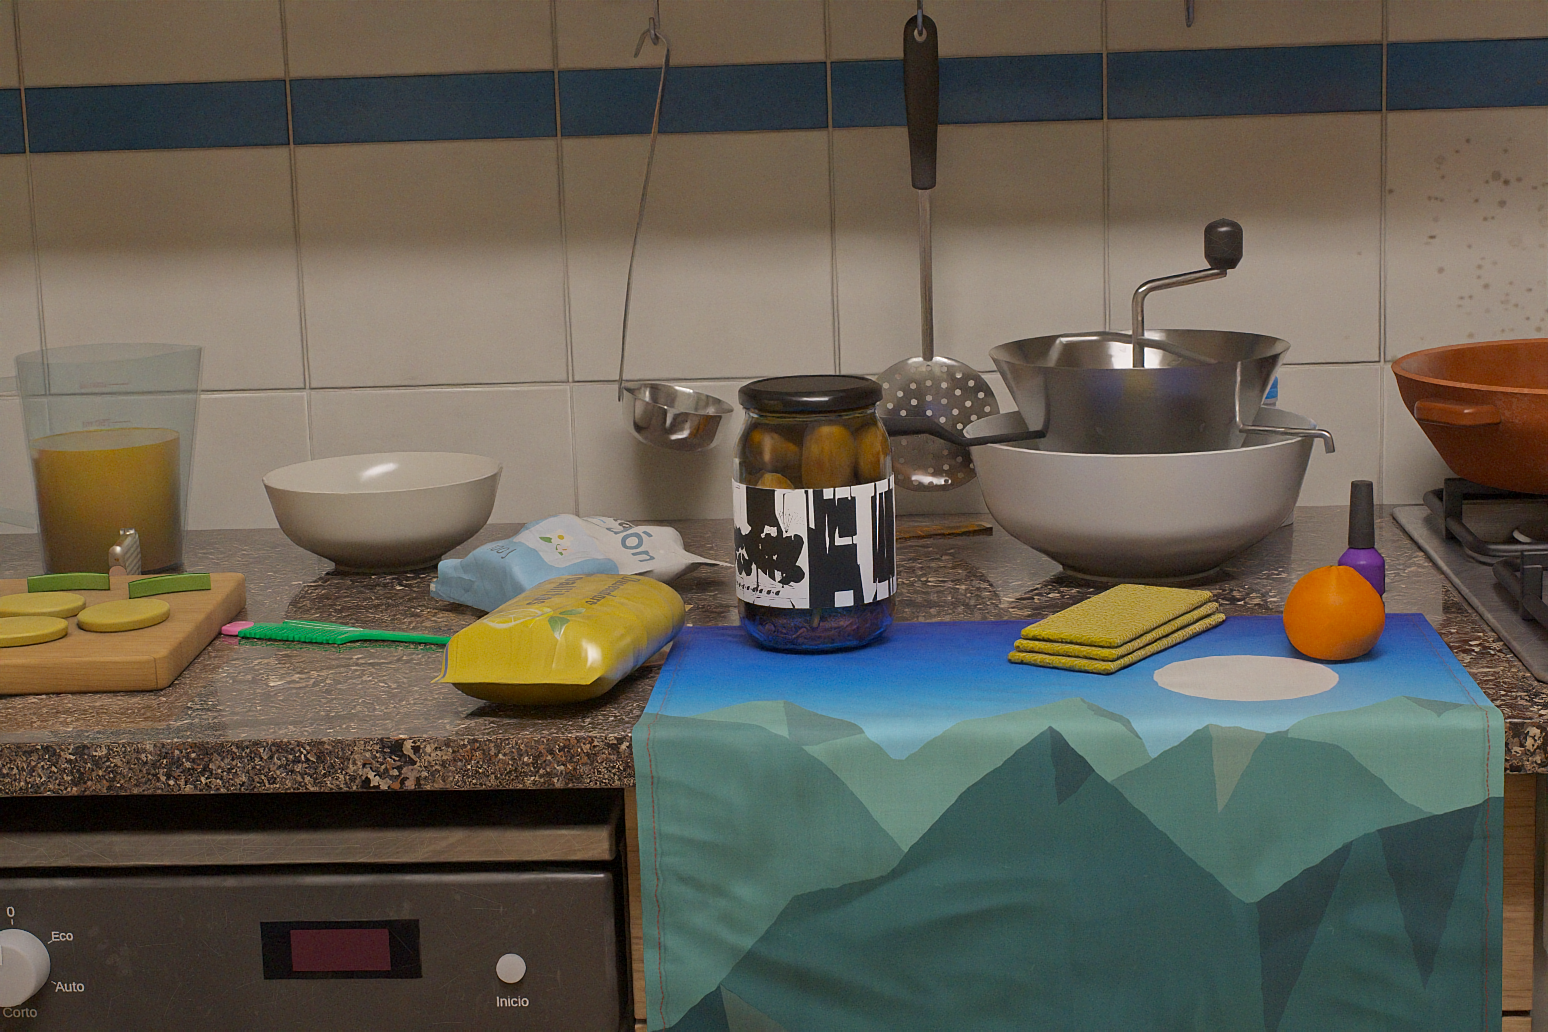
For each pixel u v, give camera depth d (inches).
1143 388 66.65
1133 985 56.18
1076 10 76.99
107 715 59.17
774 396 61.18
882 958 56.46
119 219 79.85
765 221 78.65
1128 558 67.87
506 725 57.16
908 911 56.22
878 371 79.26
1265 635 62.81
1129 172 77.73
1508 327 77.87
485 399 80.17
